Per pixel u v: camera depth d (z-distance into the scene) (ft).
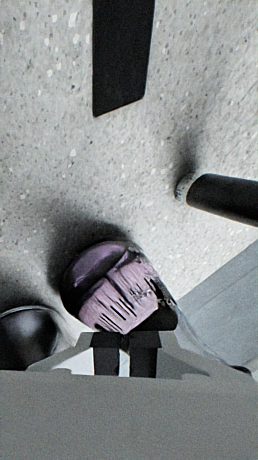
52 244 0.536
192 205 0.488
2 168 0.425
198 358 0.223
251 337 6.512
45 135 0.409
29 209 0.478
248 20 0.380
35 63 0.355
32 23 0.333
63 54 0.356
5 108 0.377
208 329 5.859
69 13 0.335
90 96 0.390
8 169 0.428
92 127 0.416
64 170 0.448
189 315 5.365
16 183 0.445
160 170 0.485
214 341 6.255
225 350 6.661
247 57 0.408
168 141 0.456
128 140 0.440
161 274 0.657
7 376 0.197
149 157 0.465
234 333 6.214
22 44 0.342
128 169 0.470
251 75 0.424
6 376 0.197
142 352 0.265
